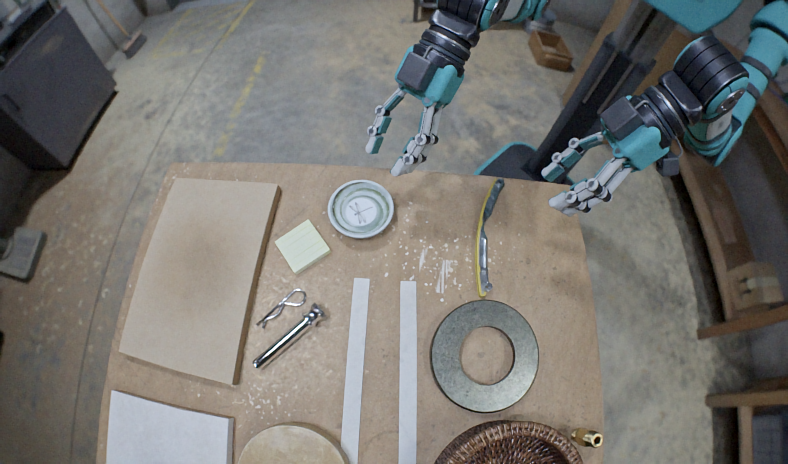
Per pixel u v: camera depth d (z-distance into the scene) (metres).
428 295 0.423
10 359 0.956
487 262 0.447
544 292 0.430
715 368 1.137
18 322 1.051
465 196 0.493
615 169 0.292
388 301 0.417
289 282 0.421
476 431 0.322
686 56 0.208
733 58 0.176
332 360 0.380
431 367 0.369
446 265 0.441
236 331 0.370
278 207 0.470
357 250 0.446
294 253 0.429
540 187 0.509
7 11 0.877
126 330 0.354
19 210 1.346
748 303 0.987
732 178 1.417
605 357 1.186
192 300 0.382
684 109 0.223
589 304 0.423
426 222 0.468
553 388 0.371
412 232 0.462
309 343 0.387
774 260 1.088
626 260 1.397
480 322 0.392
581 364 0.385
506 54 2.070
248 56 1.949
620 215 1.513
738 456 0.905
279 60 1.923
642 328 1.243
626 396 1.106
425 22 2.201
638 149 0.265
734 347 1.182
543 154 1.138
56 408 0.913
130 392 0.333
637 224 1.495
